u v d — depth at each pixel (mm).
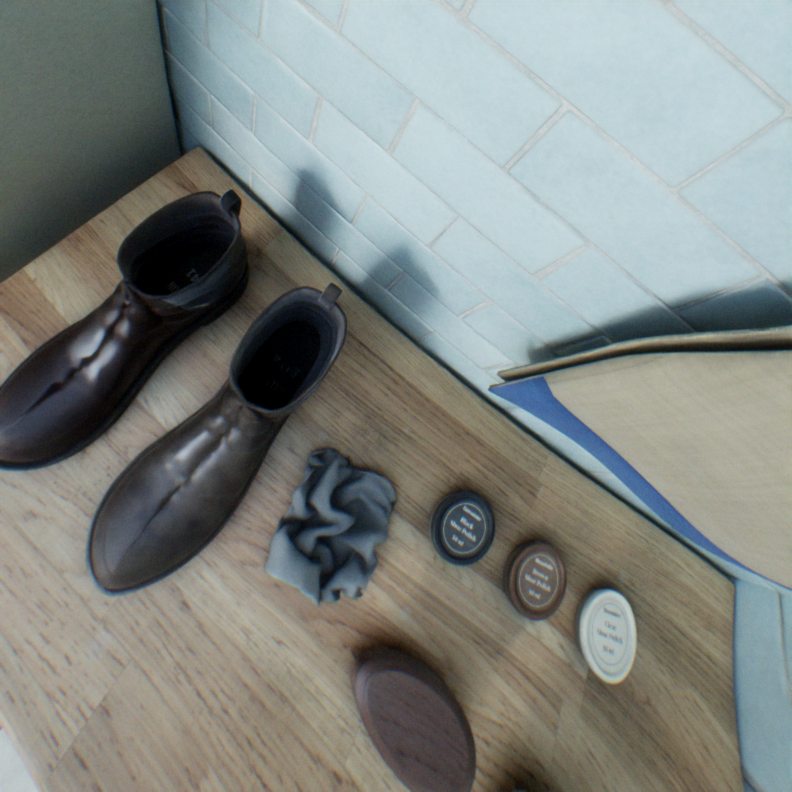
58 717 283
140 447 380
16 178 410
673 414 232
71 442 341
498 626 396
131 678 298
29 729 279
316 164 443
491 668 374
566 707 377
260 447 368
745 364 191
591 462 514
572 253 312
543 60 238
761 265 231
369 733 299
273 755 303
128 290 330
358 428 472
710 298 265
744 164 206
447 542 414
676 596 469
